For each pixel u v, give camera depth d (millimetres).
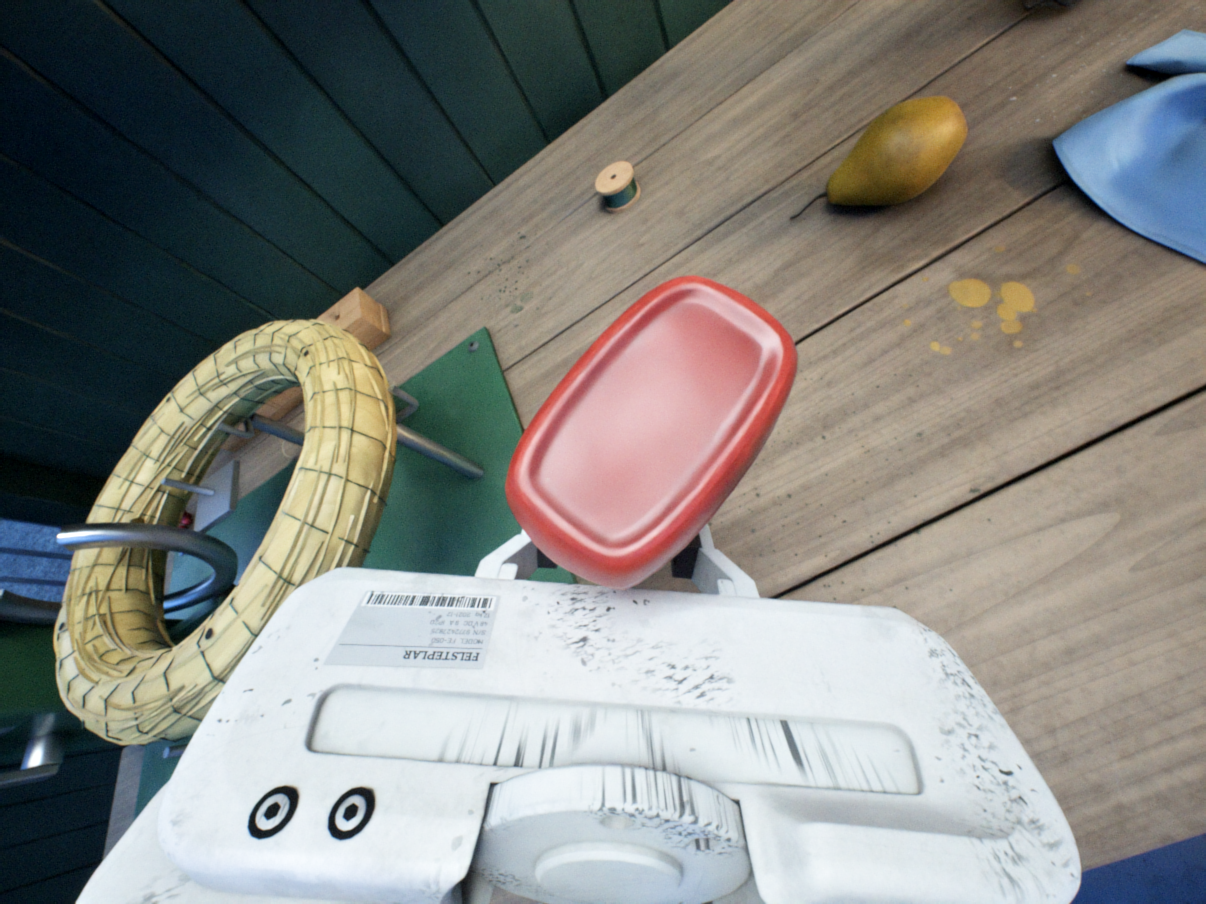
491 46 511
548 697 107
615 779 81
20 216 478
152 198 507
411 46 486
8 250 497
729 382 100
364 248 633
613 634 123
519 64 533
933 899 74
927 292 303
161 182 499
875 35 409
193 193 516
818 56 429
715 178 426
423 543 397
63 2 384
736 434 96
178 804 85
